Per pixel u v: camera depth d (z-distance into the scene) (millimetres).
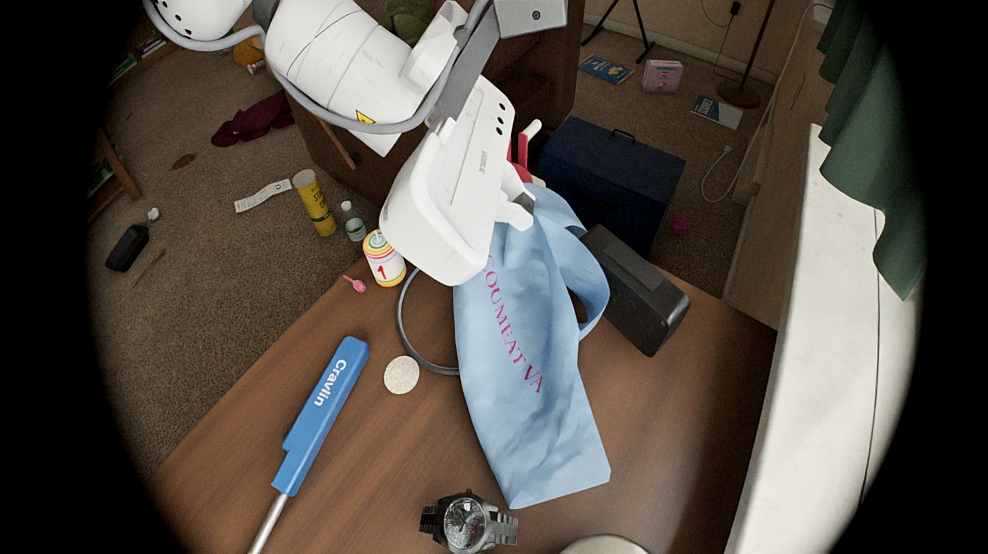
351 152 1223
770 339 408
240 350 1126
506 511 317
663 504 315
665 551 293
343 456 344
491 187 297
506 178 340
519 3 210
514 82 1484
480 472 337
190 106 2086
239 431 355
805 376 297
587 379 389
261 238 1413
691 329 420
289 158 1714
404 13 1265
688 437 350
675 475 330
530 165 1595
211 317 1197
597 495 323
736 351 402
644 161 1254
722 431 351
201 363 1095
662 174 1214
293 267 1325
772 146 1470
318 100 260
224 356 1112
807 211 416
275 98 1854
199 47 230
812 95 1034
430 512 283
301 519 309
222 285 1278
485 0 224
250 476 329
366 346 397
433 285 463
